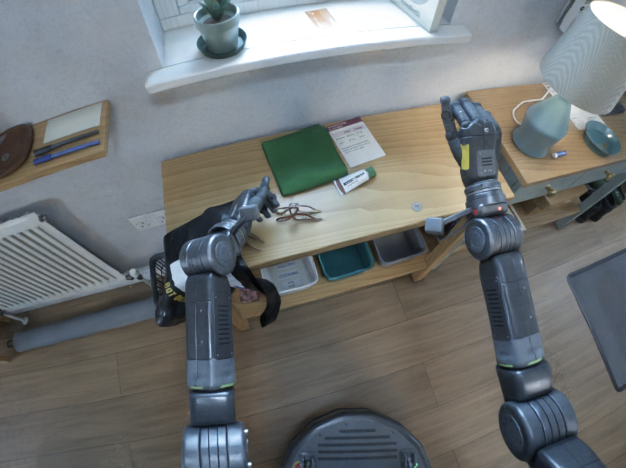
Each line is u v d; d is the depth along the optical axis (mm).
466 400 1286
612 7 524
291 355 1359
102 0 457
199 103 735
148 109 701
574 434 392
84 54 530
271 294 872
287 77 743
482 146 482
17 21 426
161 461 1163
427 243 1583
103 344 1347
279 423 1246
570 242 1601
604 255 1573
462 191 812
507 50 821
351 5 721
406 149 862
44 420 1189
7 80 503
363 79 810
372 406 1279
